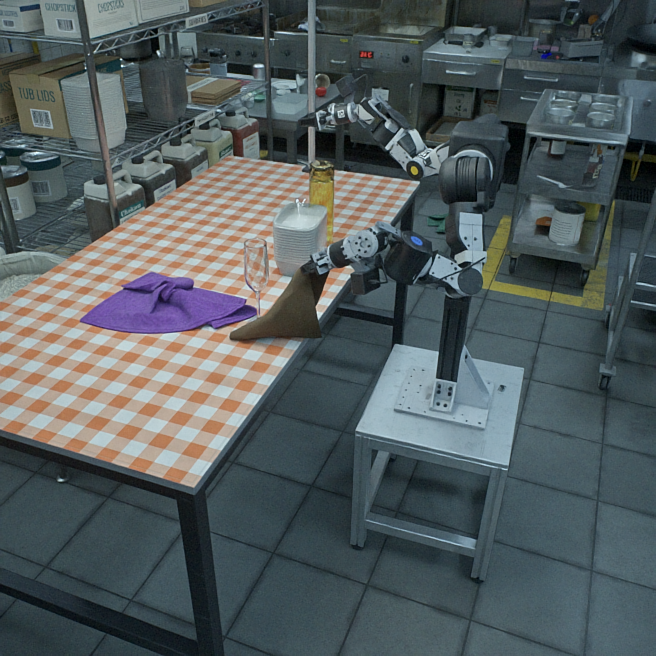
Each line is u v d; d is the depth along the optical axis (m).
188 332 1.648
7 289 2.234
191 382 1.480
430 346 3.032
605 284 3.533
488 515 1.840
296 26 5.095
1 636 1.834
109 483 2.312
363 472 1.908
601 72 4.253
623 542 2.122
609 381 2.716
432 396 1.894
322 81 3.695
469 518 2.197
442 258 1.403
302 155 5.226
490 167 1.483
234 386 1.469
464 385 1.884
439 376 1.896
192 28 5.472
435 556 2.070
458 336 1.822
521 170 3.287
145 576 1.999
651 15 4.721
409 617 1.894
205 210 2.281
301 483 2.321
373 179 2.544
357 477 1.926
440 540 1.950
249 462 2.404
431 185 4.712
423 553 2.079
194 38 5.462
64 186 2.856
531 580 2.001
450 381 1.903
